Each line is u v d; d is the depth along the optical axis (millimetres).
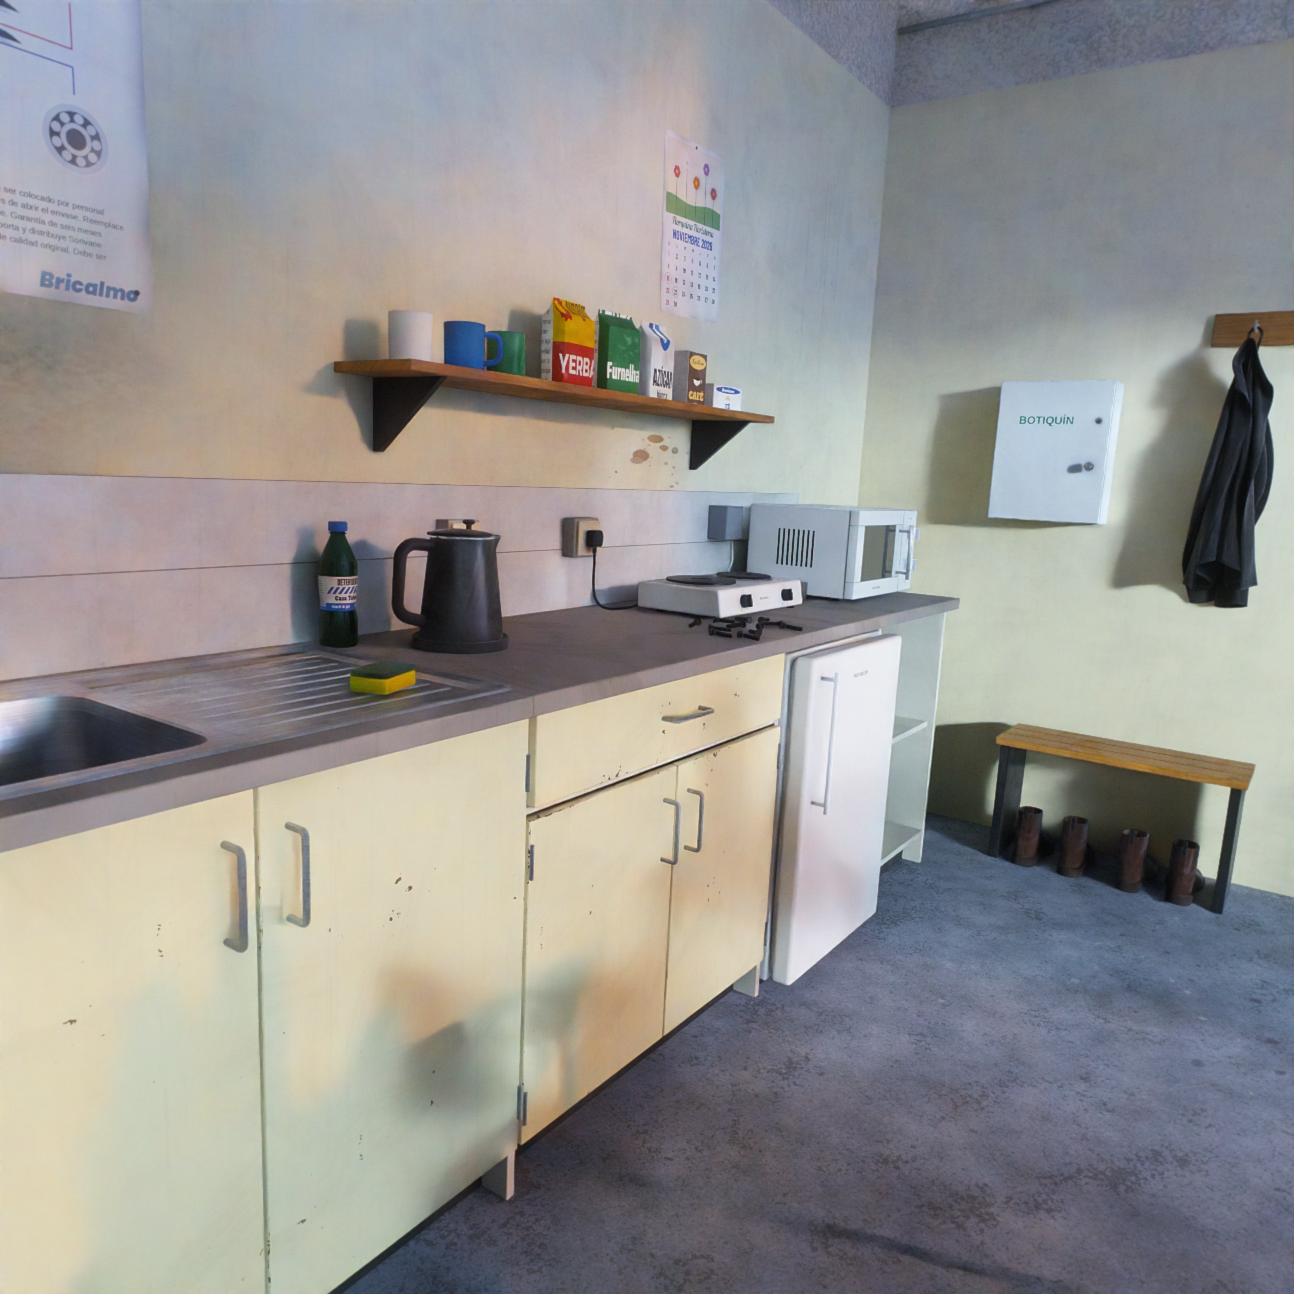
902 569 3165
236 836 1158
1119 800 3480
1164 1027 2382
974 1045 2266
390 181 1900
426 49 1925
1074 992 2529
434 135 1970
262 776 1148
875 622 2622
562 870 1686
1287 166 2994
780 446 3321
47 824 958
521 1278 1554
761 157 2971
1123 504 3361
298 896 1242
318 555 1874
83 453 1513
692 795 2009
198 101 1580
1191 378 3203
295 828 1199
